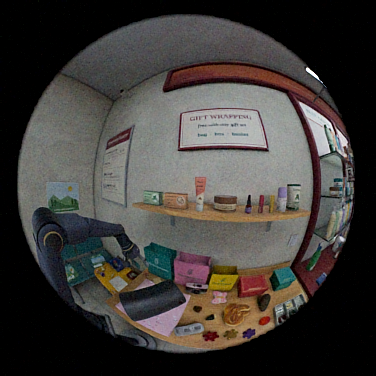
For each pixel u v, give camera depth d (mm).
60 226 52
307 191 278
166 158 585
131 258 300
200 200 348
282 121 333
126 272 637
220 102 474
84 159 816
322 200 183
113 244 833
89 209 903
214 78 434
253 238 407
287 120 314
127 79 652
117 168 744
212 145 482
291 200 236
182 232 543
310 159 259
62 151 453
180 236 547
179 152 558
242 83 403
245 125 419
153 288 236
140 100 726
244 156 441
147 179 630
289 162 340
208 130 488
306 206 275
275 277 207
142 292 198
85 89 376
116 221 770
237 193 453
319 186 192
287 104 283
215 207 348
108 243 887
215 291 297
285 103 290
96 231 149
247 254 408
